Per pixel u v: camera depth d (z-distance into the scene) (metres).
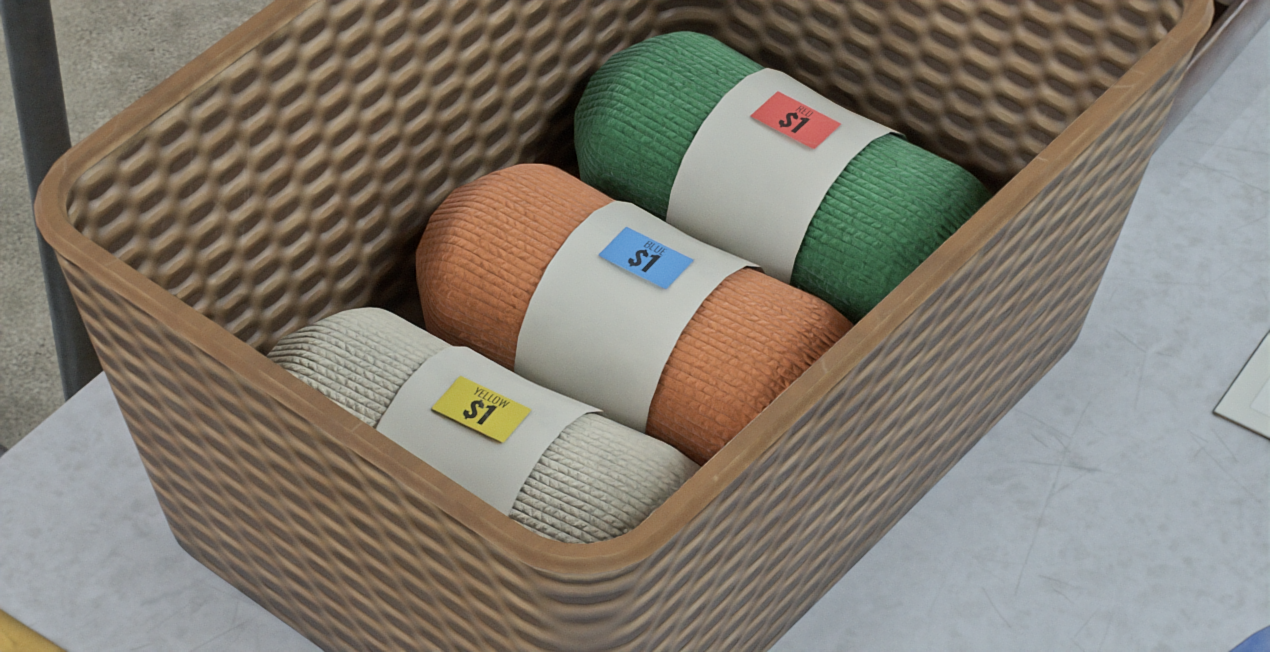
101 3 2.694
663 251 1.076
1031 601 1.078
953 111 1.160
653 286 1.067
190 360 0.959
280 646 1.062
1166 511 1.106
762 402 1.043
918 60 1.159
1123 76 1.019
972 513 1.105
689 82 1.137
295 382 0.924
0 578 1.081
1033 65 1.123
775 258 1.114
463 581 0.929
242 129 1.046
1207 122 1.246
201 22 2.677
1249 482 1.115
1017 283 1.040
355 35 1.073
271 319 1.099
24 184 2.538
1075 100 1.118
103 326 0.990
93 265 0.959
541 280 1.077
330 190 1.096
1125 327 1.168
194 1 2.696
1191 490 1.113
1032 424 1.134
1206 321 1.170
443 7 1.106
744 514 0.943
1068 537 1.098
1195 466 1.121
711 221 1.127
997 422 1.126
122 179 1.009
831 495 1.007
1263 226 1.206
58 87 1.545
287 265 1.094
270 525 1.008
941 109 1.163
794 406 0.919
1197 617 1.073
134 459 1.120
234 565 1.057
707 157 1.123
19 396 2.378
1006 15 1.120
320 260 1.108
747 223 1.118
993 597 1.079
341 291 1.124
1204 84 1.249
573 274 1.074
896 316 0.946
